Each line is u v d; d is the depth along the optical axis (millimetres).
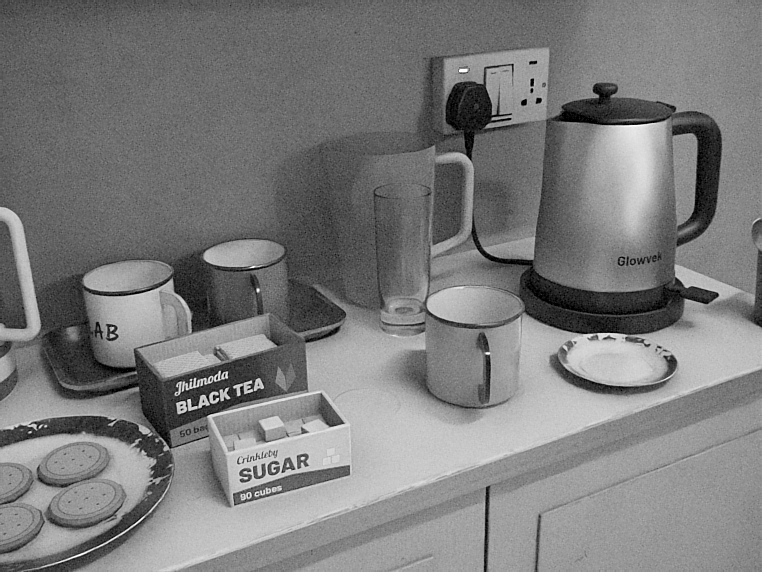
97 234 874
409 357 825
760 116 1274
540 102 1043
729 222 1317
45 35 793
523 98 1028
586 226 839
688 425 783
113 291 852
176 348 737
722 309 906
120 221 880
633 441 753
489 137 1060
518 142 1083
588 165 826
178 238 915
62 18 795
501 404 739
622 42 1109
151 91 853
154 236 902
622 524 779
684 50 1163
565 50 1072
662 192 834
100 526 592
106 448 674
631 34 1112
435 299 764
